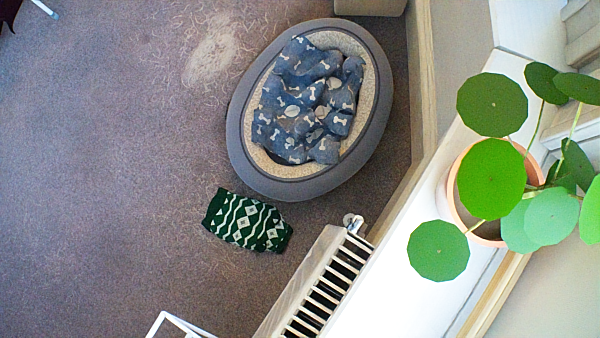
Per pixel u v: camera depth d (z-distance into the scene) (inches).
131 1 58.37
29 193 55.66
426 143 48.98
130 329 53.91
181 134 56.45
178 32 57.84
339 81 54.07
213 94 56.97
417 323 18.86
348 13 57.00
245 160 51.07
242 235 54.05
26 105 56.92
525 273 17.51
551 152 19.56
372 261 19.24
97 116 56.71
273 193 51.66
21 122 56.67
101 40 57.80
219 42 57.63
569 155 11.41
